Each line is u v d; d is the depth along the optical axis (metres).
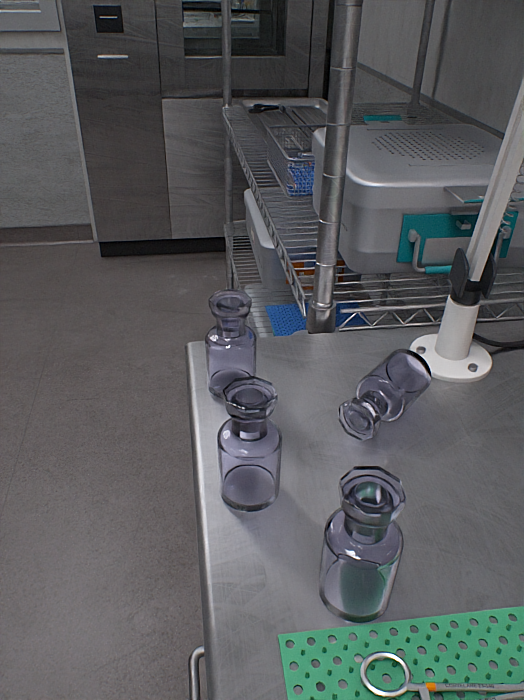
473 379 0.594
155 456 1.750
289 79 2.550
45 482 1.655
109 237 2.836
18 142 2.763
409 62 1.863
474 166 0.711
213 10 2.739
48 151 2.806
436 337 0.652
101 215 2.769
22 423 1.865
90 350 2.223
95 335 2.313
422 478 0.482
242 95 2.609
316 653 0.355
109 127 2.553
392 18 1.977
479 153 0.762
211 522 0.440
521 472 0.489
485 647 0.360
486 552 0.421
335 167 0.585
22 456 1.741
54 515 1.557
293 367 0.612
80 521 1.542
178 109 2.553
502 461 0.500
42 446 1.778
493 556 0.419
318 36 2.470
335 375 0.601
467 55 1.502
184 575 1.410
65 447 1.776
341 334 0.669
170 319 2.427
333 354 0.634
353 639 0.365
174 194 2.763
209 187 2.769
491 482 0.479
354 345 0.650
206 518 0.443
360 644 0.361
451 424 0.539
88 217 3.017
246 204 1.678
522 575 0.406
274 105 1.602
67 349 2.226
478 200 0.621
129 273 2.782
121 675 1.210
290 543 0.425
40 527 1.523
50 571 1.414
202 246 2.977
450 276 0.590
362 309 0.681
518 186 0.693
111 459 1.736
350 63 0.532
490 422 0.543
